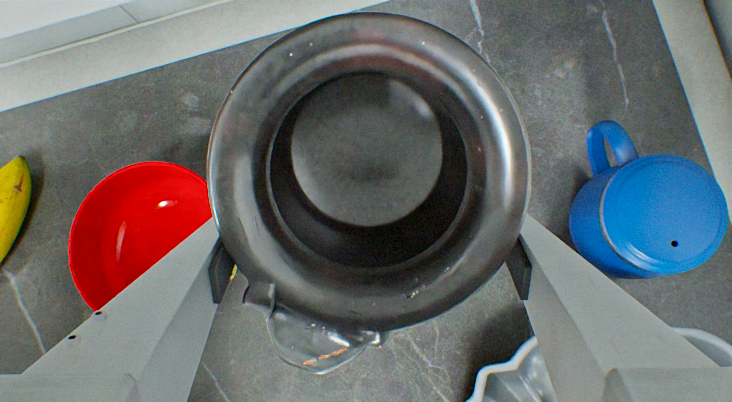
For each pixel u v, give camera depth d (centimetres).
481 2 51.5
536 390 46.0
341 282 16.0
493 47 50.9
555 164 49.2
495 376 45.7
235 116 14.6
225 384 49.0
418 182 23.9
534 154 49.4
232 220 15.1
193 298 13.6
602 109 49.5
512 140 14.8
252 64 14.3
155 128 52.4
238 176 15.0
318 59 14.6
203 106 52.3
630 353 10.9
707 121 48.8
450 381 47.6
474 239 15.5
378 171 23.8
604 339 11.3
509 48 50.8
